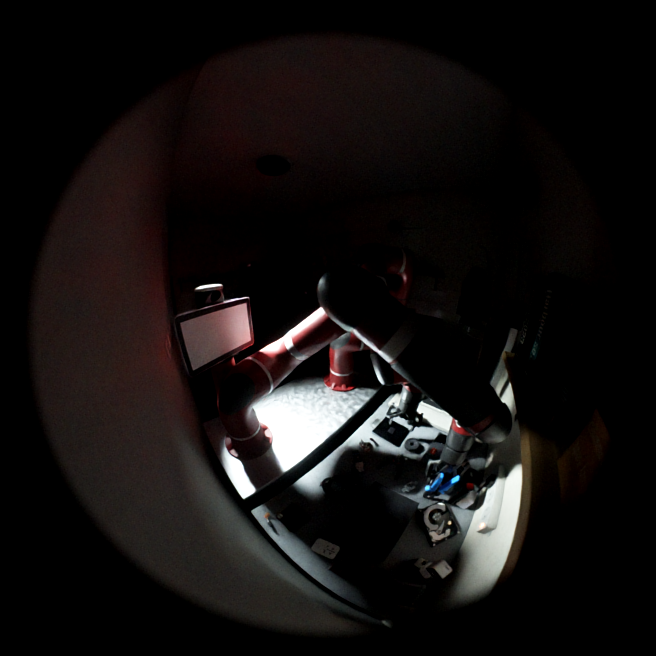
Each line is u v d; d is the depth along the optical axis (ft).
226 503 0.970
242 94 0.780
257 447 1.818
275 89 0.849
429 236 4.839
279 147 2.616
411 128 1.682
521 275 1.427
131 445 0.272
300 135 2.246
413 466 1.692
